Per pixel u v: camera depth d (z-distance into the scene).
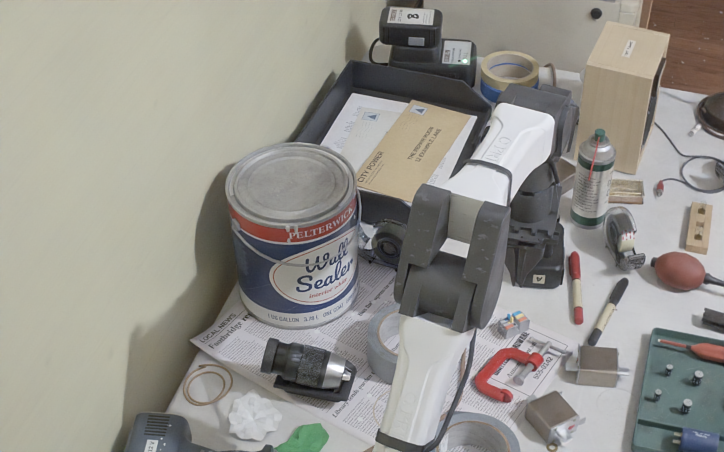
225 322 1.511
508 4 2.018
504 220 1.034
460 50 1.908
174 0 1.248
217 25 1.383
